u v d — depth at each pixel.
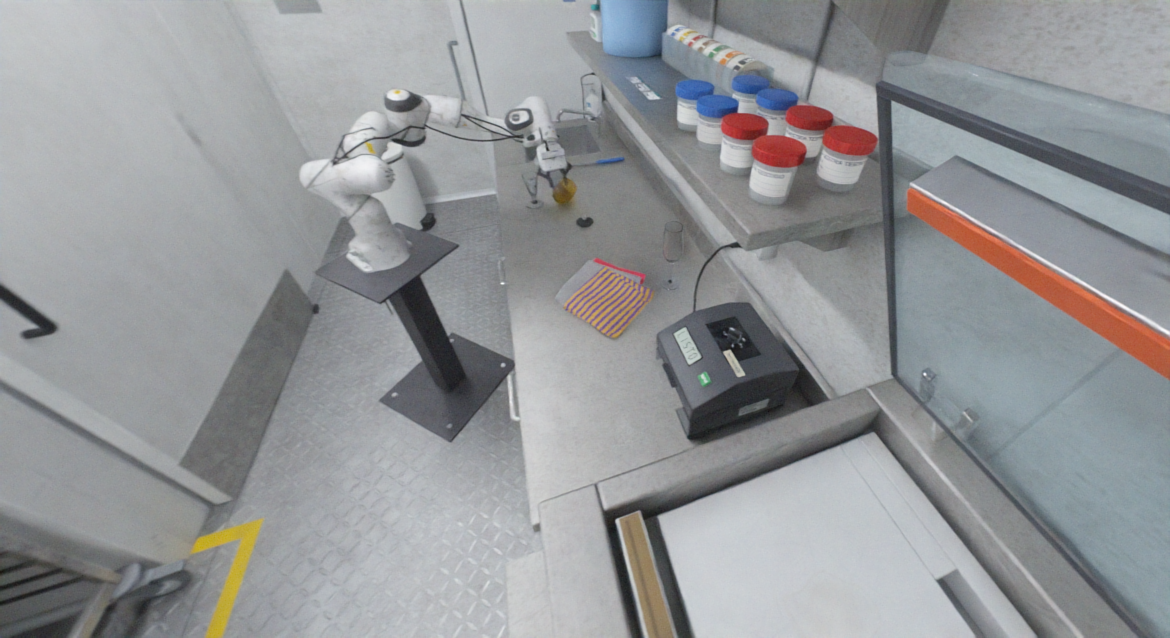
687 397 0.790
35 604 1.237
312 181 1.197
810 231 0.511
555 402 0.914
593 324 1.073
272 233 2.205
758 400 0.838
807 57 0.767
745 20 0.931
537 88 2.197
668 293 1.192
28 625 1.251
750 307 0.944
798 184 0.570
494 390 1.916
